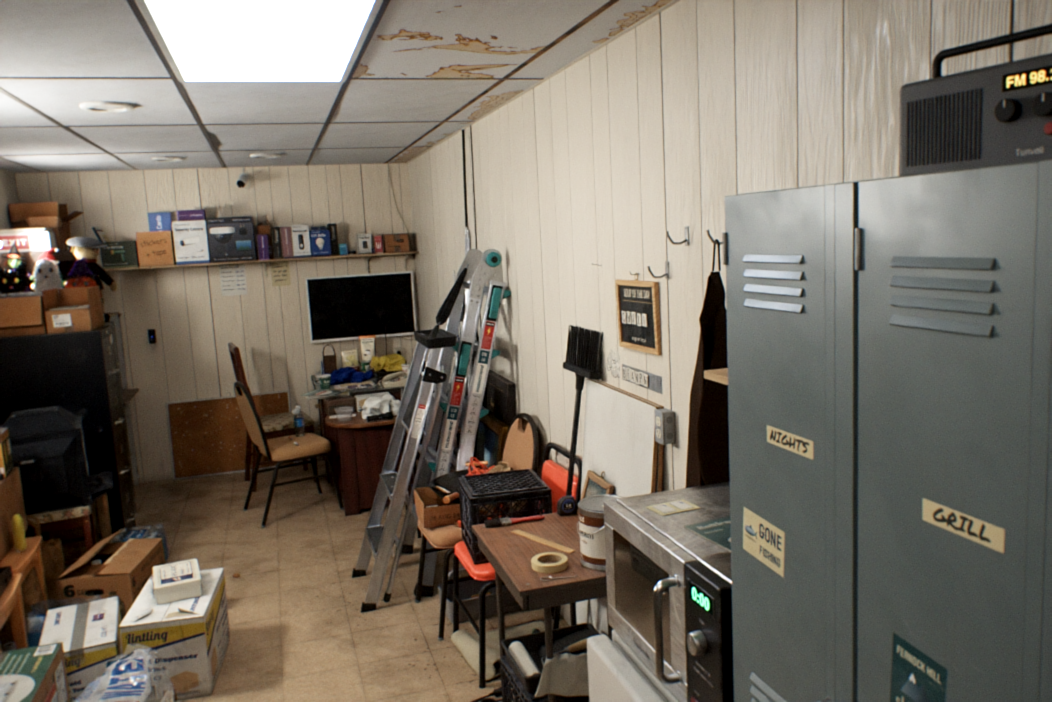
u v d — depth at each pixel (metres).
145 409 6.435
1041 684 0.814
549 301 3.632
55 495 4.213
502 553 2.796
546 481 3.626
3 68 2.707
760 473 1.265
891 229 0.954
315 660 3.572
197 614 3.302
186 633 3.282
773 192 1.168
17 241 5.396
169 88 3.185
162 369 6.437
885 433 0.994
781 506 1.219
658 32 2.446
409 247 6.877
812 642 1.175
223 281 6.490
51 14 2.128
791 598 1.215
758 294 1.227
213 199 6.402
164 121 3.983
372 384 6.143
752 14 1.984
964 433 0.878
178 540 5.143
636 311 2.747
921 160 1.114
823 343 1.091
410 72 3.115
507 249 4.194
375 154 5.992
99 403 4.918
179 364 6.468
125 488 5.176
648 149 2.577
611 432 2.965
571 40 2.732
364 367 6.591
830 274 1.065
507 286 4.257
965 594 0.897
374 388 5.941
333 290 6.665
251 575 4.534
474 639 3.526
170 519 5.555
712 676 1.448
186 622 3.277
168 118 3.900
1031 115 0.979
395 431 4.384
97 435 4.935
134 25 2.279
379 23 2.390
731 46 2.082
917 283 0.917
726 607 1.407
